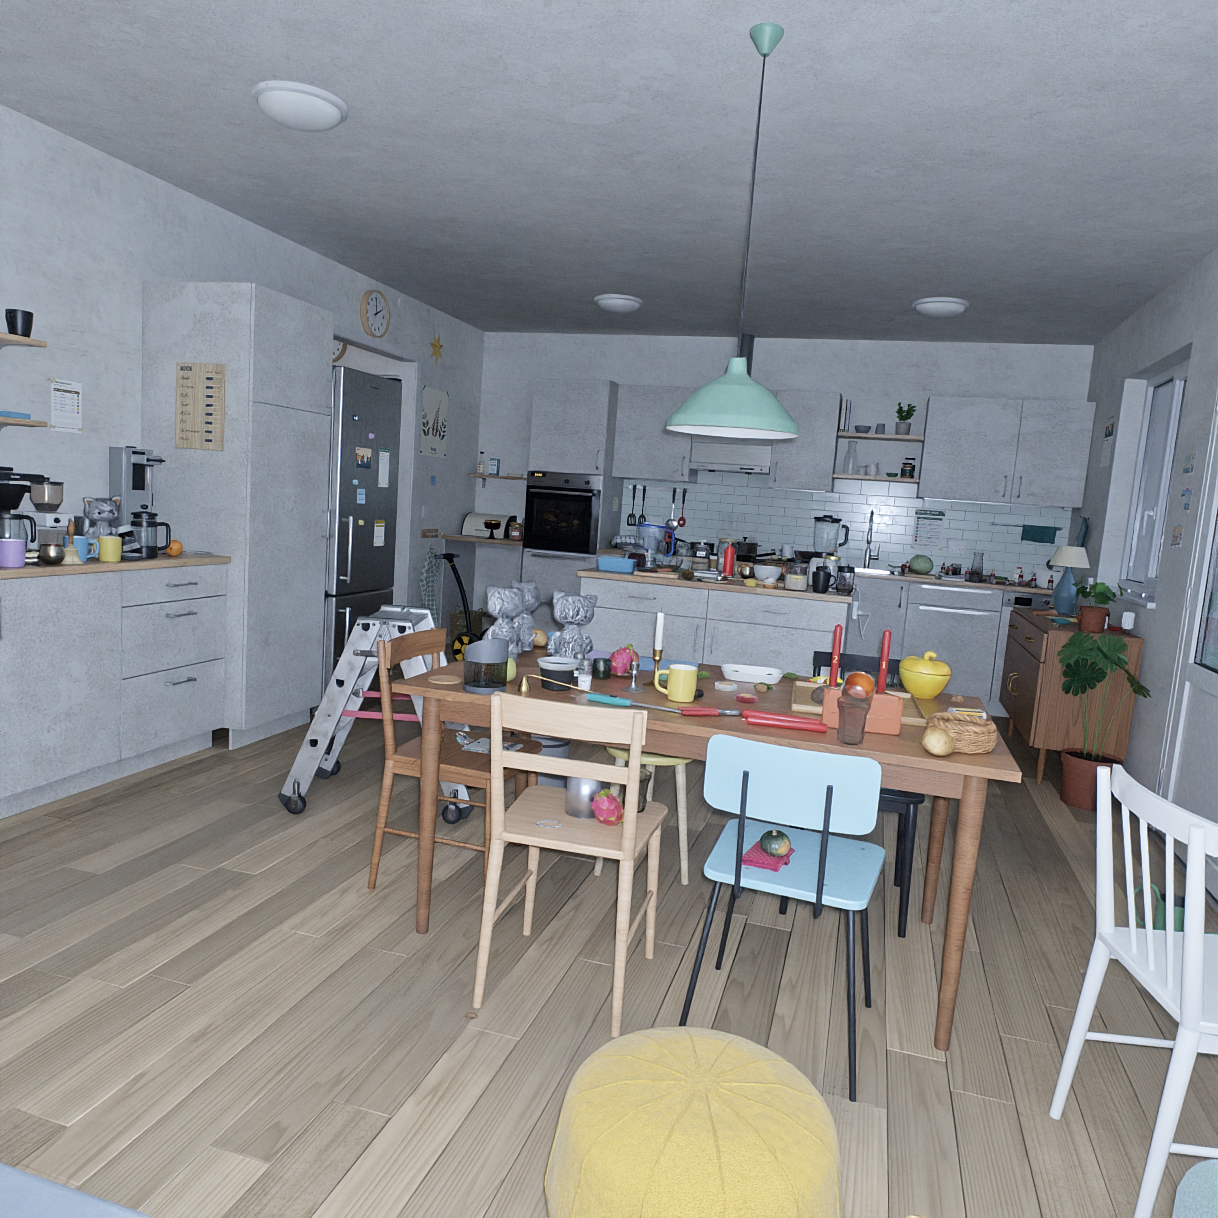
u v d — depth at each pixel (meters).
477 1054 2.078
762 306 5.822
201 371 4.037
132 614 3.609
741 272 5.018
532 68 2.783
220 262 4.546
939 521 6.655
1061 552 5.344
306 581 4.513
